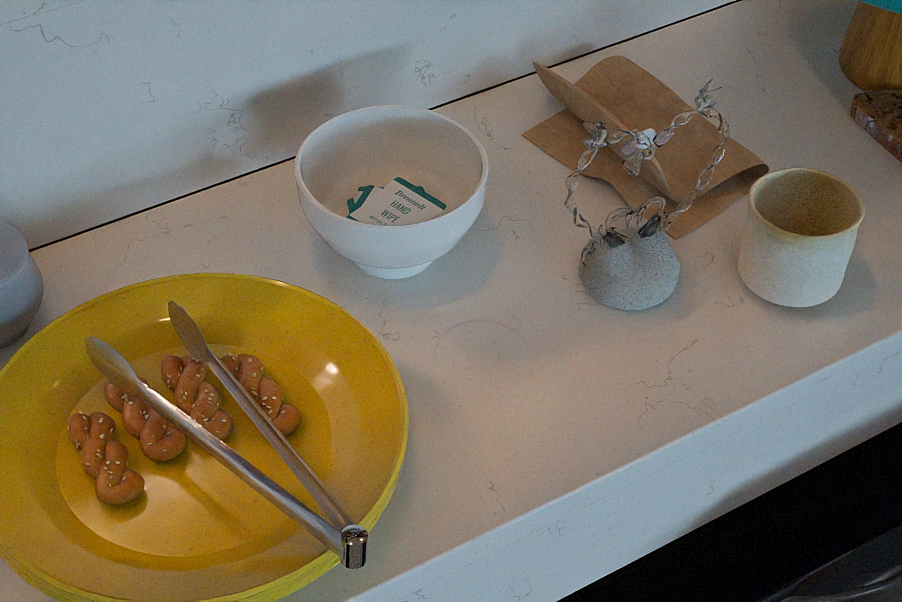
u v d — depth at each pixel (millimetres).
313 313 990
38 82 995
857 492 1268
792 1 1334
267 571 843
